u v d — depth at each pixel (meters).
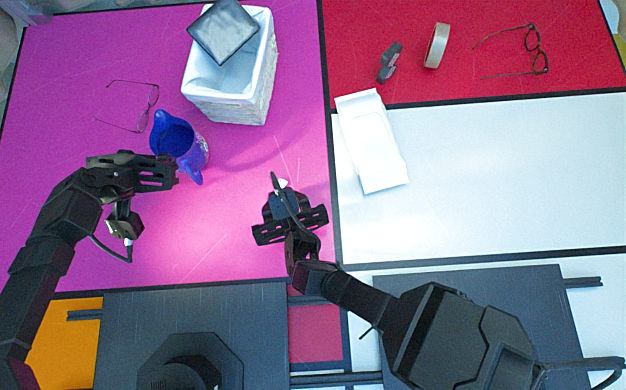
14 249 0.760
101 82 0.879
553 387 0.620
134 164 0.554
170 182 0.556
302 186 0.777
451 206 0.750
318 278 0.487
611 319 0.673
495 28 0.881
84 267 0.742
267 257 0.733
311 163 0.792
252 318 0.674
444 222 0.741
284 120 0.827
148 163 0.567
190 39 0.907
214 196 0.778
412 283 0.681
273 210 0.575
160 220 0.766
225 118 0.808
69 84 0.880
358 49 0.878
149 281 0.728
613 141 0.780
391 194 0.763
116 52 0.904
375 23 0.900
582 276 0.698
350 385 0.639
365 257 0.726
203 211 0.769
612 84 0.822
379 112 0.773
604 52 0.848
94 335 0.701
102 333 0.676
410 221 0.744
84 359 0.688
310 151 0.801
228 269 0.729
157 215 0.770
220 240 0.748
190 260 0.738
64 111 0.858
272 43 0.805
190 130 0.760
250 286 0.692
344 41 0.887
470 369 0.289
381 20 0.902
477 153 0.784
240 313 0.677
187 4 0.942
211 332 0.661
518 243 0.722
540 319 0.654
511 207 0.745
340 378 0.643
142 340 0.670
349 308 0.432
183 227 0.760
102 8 1.020
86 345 0.696
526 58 0.852
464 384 0.282
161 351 0.654
